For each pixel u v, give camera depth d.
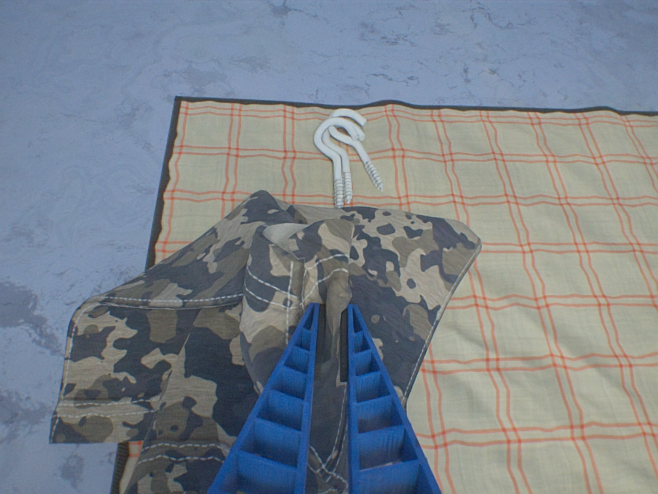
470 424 0.239
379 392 0.126
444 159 0.329
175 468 0.204
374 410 0.114
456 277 0.262
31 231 0.277
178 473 0.203
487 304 0.274
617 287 0.287
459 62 0.386
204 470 0.207
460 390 0.247
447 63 0.384
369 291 0.251
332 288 0.146
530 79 0.382
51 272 0.265
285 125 0.335
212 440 0.213
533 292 0.281
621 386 0.255
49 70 0.346
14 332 0.246
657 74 0.398
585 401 0.249
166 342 0.244
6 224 0.278
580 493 0.226
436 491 0.090
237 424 0.218
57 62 0.351
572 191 0.323
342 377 0.129
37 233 0.277
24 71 0.344
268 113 0.339
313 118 0.340
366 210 0.272
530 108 0.363
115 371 0.235
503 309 0.273
